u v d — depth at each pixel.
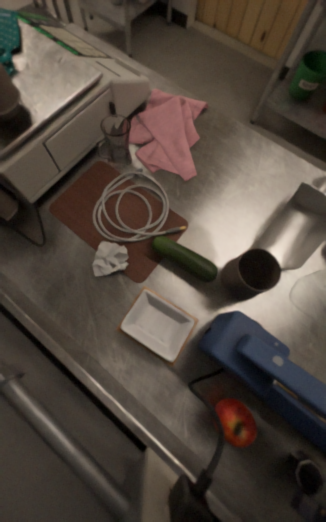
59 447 0.220
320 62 1.498
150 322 0.453
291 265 0.504
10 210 0.511
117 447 0.321
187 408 0.427
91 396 0.396
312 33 1.570
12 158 0.434
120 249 0.504
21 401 0.231
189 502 0.187
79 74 0.473
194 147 0.613
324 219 0.522
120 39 2.085
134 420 0.345
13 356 0.327
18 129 0.427
